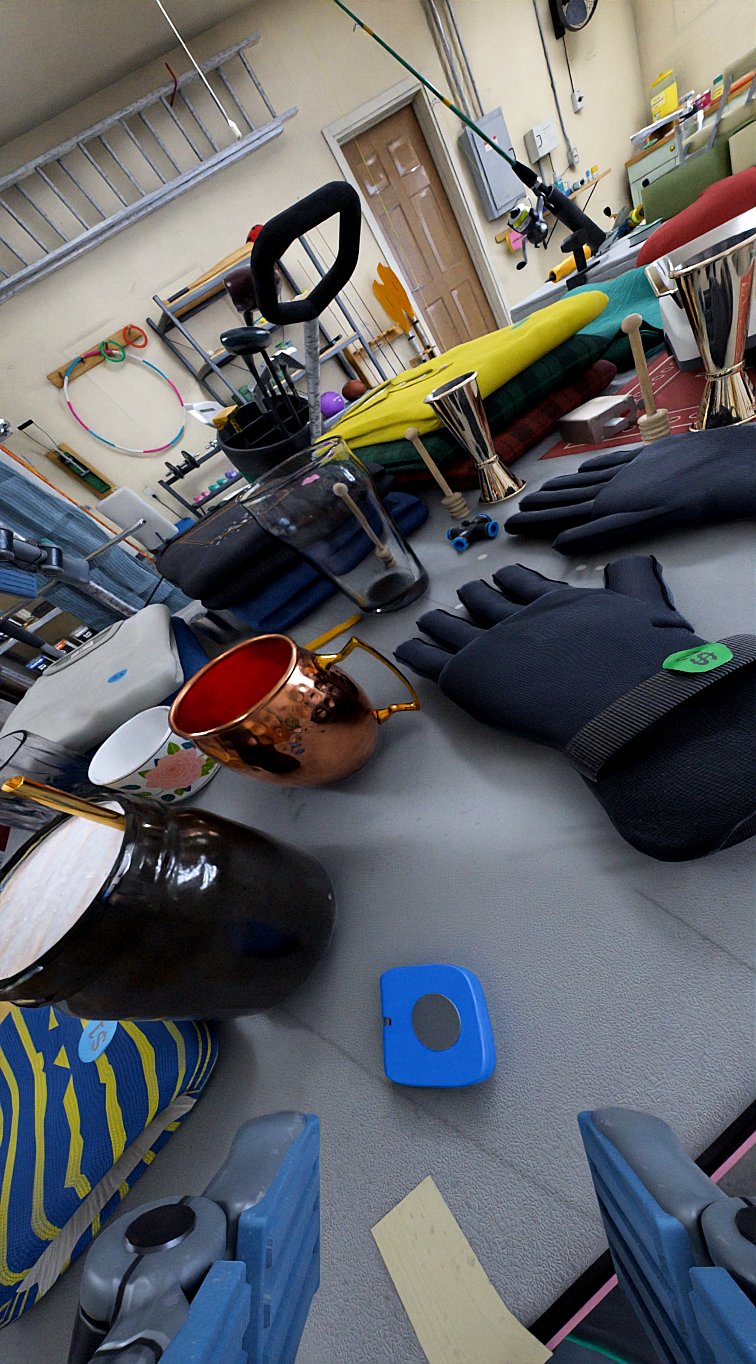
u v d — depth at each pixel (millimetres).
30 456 3108
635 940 144
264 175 2990
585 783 177
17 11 1903
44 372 2947
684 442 285
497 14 3151
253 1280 52
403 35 2983
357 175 3295
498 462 412
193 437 3492
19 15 1922
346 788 256
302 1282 62
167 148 2739
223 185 2924
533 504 359
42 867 159
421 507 480
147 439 3365
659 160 3796
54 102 2411
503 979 154
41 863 161
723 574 235
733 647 163
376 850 216
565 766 200
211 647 530
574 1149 119
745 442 258
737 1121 120
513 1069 136
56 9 1991
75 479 3279
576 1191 114
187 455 3264
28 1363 142
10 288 2712
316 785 248
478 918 172
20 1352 145
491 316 4221
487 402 445
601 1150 66
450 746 241
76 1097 178
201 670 258
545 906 164
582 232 1161
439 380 470
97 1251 50
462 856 193
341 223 523
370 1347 112
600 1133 69
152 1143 167
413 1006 153
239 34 2660
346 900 205
